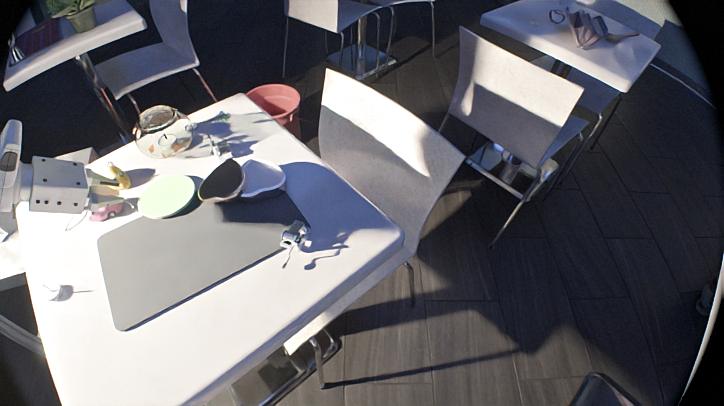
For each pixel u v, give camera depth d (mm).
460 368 1130
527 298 1289
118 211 579
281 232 557
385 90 2170
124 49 2602
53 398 1010
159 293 486
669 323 1198
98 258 524
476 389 1086
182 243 541
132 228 558
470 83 1161
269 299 488
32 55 1030
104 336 445
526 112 1031
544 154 1073
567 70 1263
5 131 361
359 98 823
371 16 2921
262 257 527
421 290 1311
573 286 1318
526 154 1124
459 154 656
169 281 499
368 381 1105
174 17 1478
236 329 460
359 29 2184
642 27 1305
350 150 915
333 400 1067
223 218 574
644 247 1432
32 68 978
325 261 528
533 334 1199
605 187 1665
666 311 1232
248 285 502
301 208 594
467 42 1046
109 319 461
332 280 508
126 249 532
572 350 1157
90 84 1359
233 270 512
